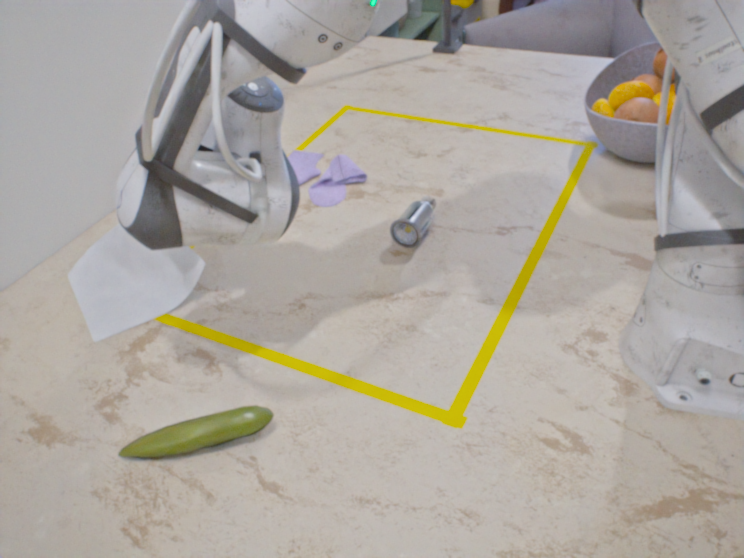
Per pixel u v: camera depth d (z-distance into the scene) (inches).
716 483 25.28
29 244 39.90
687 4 19.01
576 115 50.61
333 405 29.94
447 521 24.98
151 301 36.72
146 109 17.84
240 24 19.87
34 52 37.19
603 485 25.62
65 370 33.21
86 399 31.52
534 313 33.60
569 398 29.11
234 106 24.79
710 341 26.60
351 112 54.47
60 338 35.18
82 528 26.06
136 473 27.91
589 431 27.65
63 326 35.94
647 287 28.74
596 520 24.50
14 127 37.20
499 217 40.64
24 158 38.22
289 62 20.89
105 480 27.76
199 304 36.44
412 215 38.89
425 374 30.95
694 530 23.88
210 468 27.79
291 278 37.58
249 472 27.47
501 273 36.35
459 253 38.10
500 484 26.03
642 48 46.94
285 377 31.55
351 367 31.70
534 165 45.23
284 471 27.36
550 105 52.36
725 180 24.36
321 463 27.52
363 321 34.21
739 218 23.74
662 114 26.34
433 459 27.21
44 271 40.20
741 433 26.94
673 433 27.22
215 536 25.30
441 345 32.36
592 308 33.53
